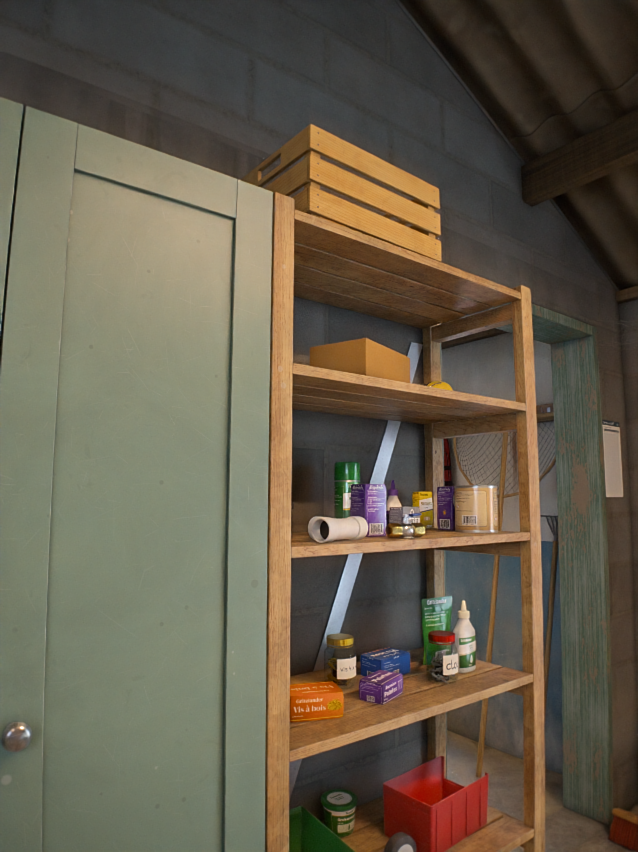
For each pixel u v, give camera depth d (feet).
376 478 5.355
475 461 10.710
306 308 5.066
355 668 4.375
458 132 6.666
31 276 2.428
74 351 2.536
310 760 4.660
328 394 4.152
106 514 2.556
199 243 2.959
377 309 5.314
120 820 2.453
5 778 2.185
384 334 5.611
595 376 8.036
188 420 2.836
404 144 6.062
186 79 4.545
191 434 2.839
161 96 4.398
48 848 2.268
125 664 2.541
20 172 2.432
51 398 2.436
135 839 2.482
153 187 2.804
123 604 2.563
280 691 3.197
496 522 4.725
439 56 6.743
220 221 3.046
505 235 7.032
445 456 11.003
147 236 2.791
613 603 7.820
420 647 5.522
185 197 2.905
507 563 9.985
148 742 2.565
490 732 9.958
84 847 2.352
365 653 4.666
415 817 4.215
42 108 3.843
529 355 4.977
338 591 4.972
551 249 7.664
